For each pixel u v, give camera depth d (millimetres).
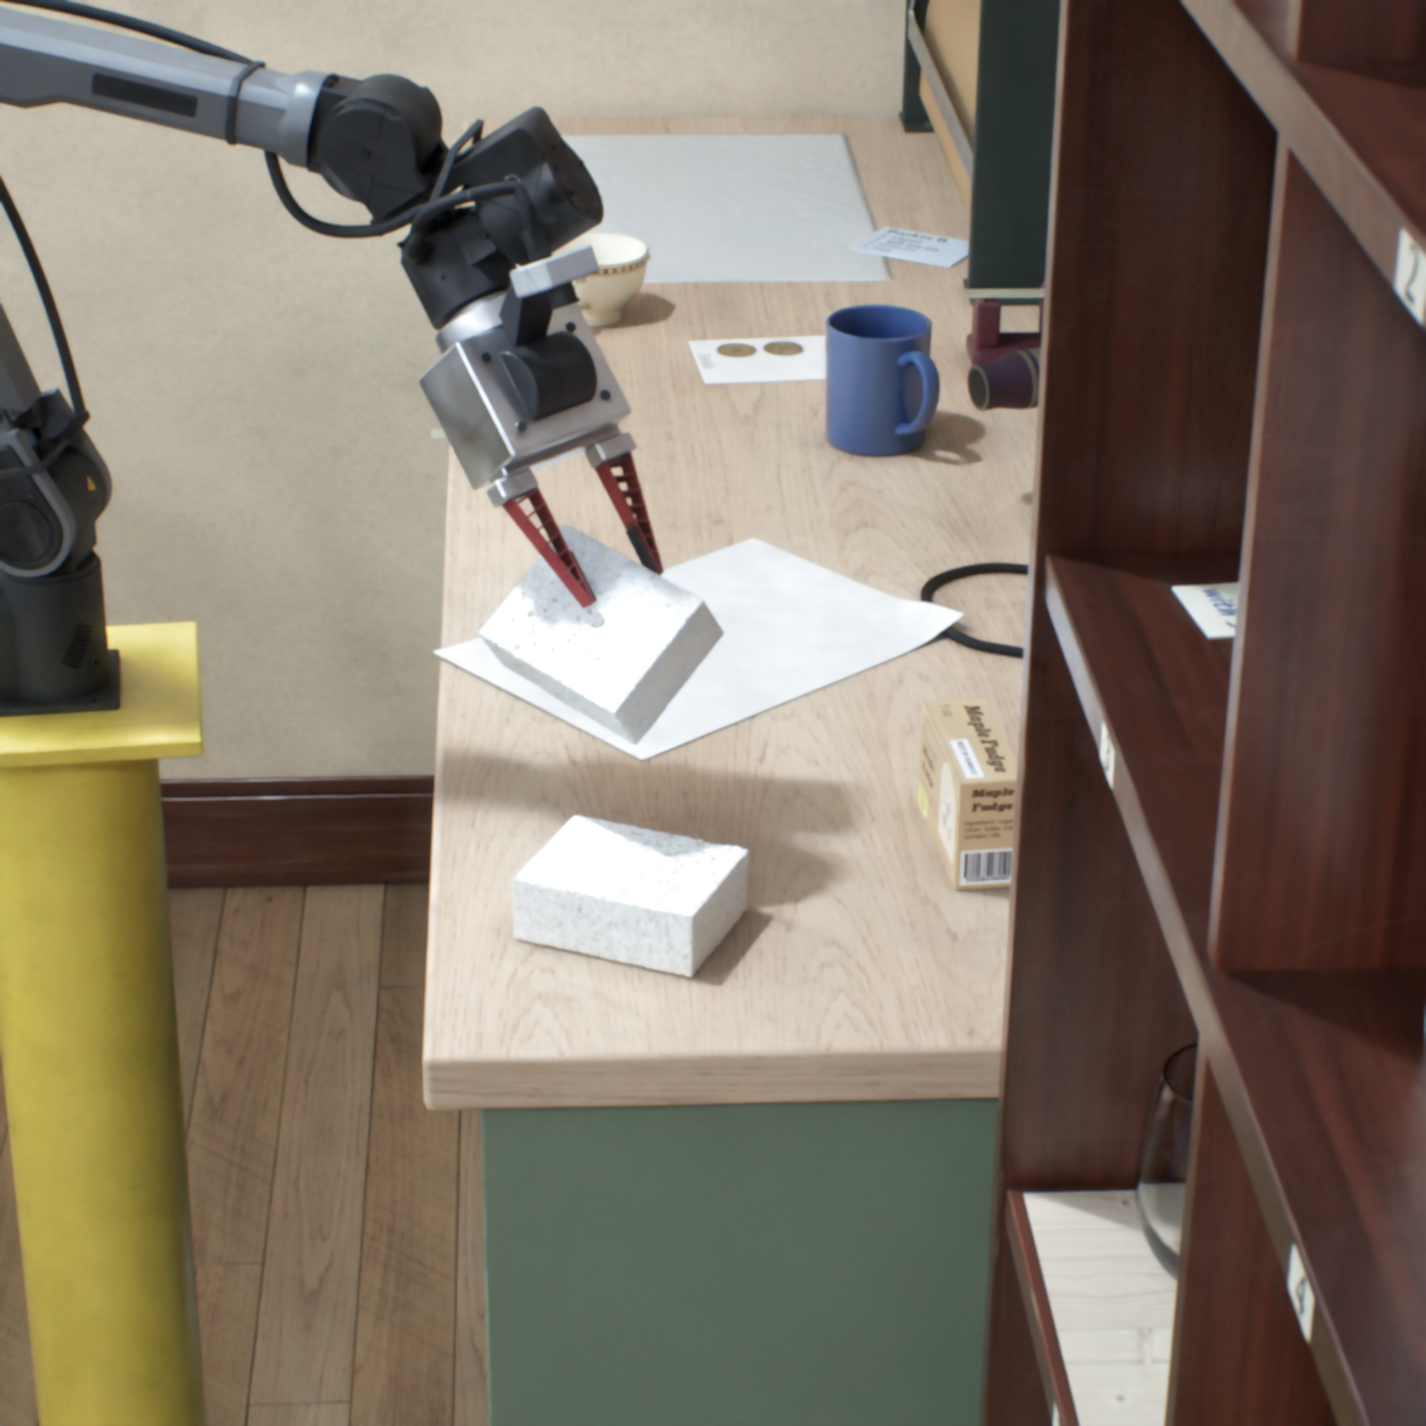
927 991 1811
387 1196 3196
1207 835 1302
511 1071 1750
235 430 3510
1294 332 1098
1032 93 2785
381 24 3326
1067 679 1585
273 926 3663
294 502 3551
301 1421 2885
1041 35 2763
